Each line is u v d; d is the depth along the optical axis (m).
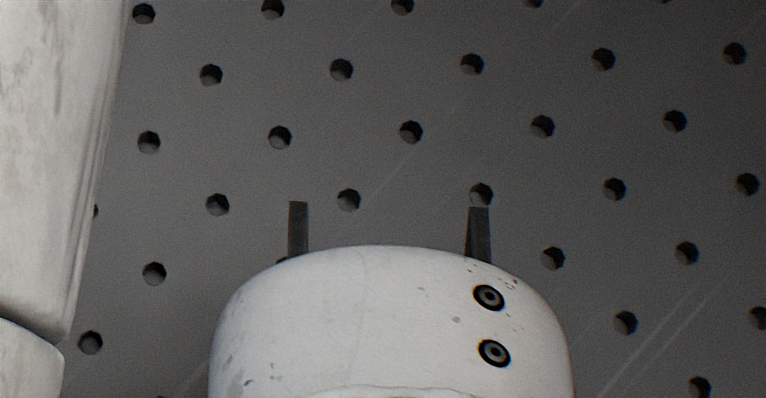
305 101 0.615
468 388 0.435
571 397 0.455
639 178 0.607
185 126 0.615
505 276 0.464
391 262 0.460
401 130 0.624
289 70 0.617
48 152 0.180
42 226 0.181
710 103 0.610
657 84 0.612
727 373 0.595
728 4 0.616
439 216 0.607
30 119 0.178
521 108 0.612
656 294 0.600
